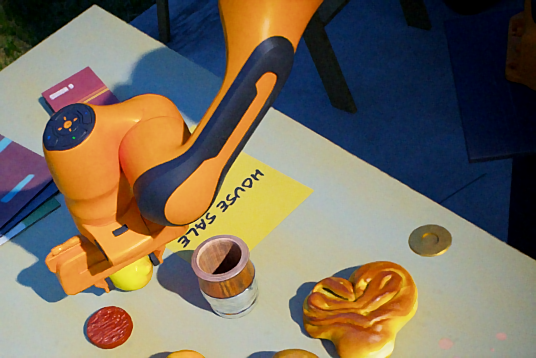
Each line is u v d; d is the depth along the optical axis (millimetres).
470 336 1083
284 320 1173
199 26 2892
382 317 1083
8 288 1349
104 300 1281
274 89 937
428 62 2492
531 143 1256
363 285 1115
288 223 1274
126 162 1013
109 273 1197
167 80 1551
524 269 1120
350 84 2525
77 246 1145
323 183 1303
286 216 1282
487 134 1289
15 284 1350
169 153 970
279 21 907
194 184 967
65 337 1259
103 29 1701
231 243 1158
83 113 987
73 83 1578
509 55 1362
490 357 1059
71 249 1144
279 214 1289
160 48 1614
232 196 1336
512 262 1131
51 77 1652
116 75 1601
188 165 954
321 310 1118
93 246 1145
